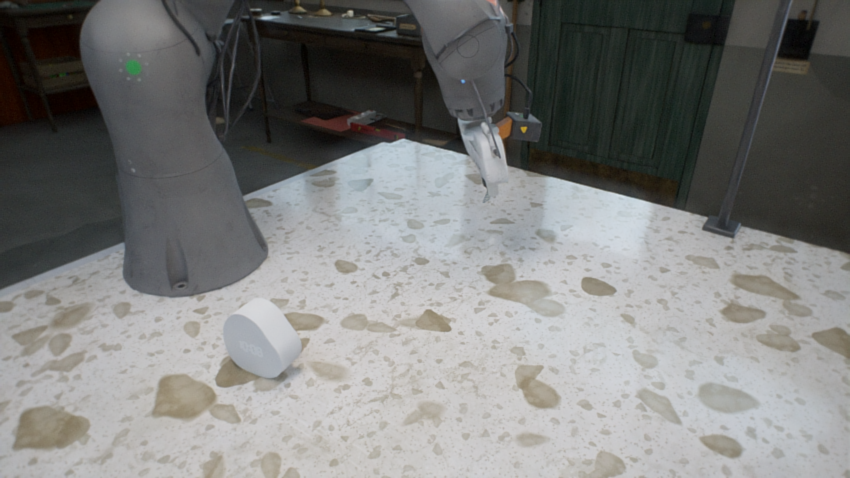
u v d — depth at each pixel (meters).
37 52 4.294
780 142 2.547
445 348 0.775
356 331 0.807
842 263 0.992
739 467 0.604
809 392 0.706
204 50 0.798
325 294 0.890
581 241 1.055
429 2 0.751
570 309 0.860
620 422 0.659
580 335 0.804
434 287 0.911
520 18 3.054
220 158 0.873
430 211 1.166
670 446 0.628
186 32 0.753
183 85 0.761
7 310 0.845
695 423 0.659
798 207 2.606
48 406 0.673
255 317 0.681
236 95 4.866
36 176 3.377
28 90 4.089
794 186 2.582
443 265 0.973
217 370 0.732
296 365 0.742
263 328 0.679
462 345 0.782
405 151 1.494
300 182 1.298
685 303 0.877
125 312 0.843
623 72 2.853
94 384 0.707
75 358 0.750
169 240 0.860
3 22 3.891
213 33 0.817
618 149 3.020
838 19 2.256
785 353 0.773
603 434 0.643
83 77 4.235
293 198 1.218
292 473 0.592
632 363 0.751
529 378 0.724
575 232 1.088
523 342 0.789
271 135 4.119
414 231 1.085
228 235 0.903
